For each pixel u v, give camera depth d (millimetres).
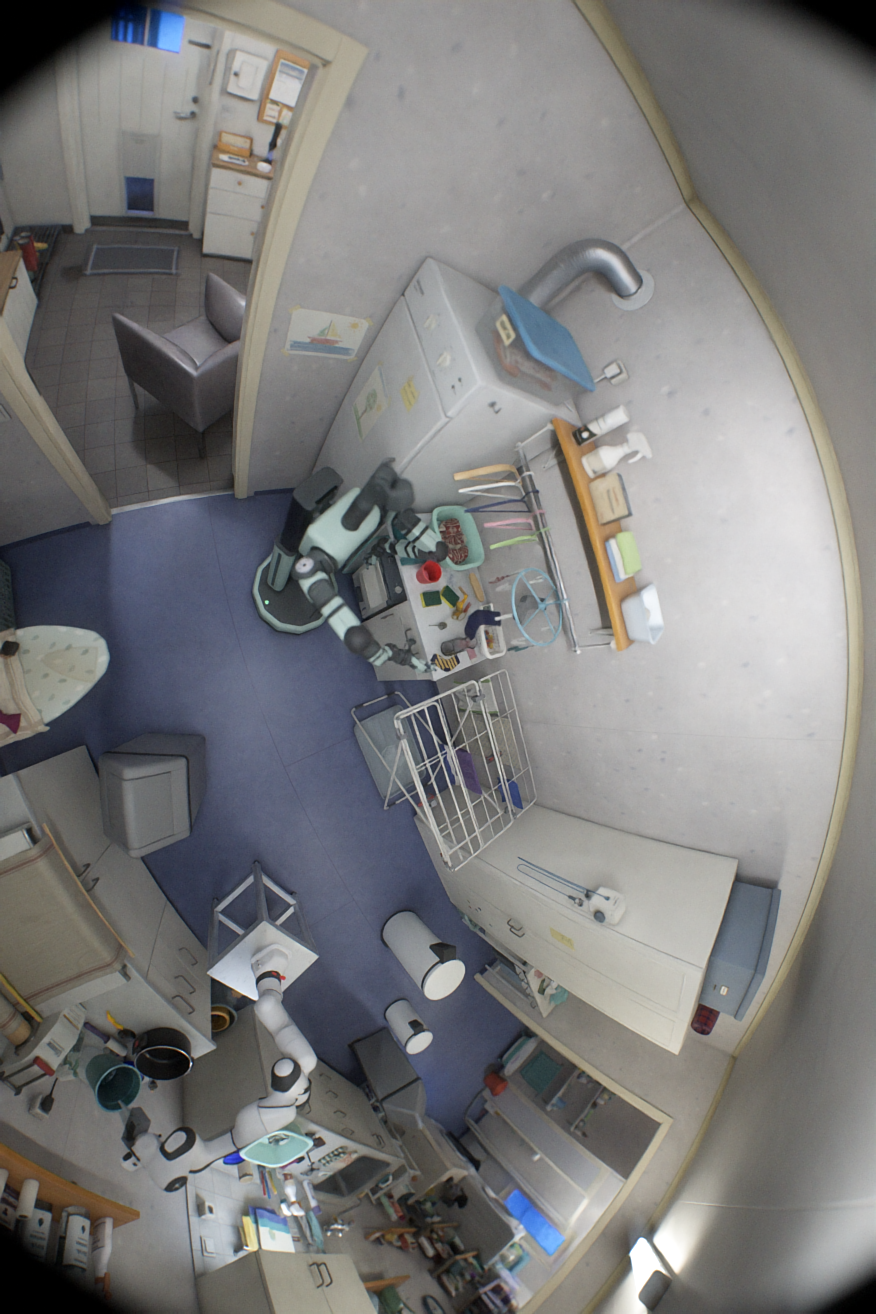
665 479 906
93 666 681
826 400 408
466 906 2122
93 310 788
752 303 455
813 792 753
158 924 947
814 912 734
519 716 1879
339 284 628
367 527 1013
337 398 1194
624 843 1408
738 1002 664
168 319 1161
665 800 1267
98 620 1146
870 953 255
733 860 1022
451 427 870
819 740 723
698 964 699
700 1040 1286
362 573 1984
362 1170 804
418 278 654
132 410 1153
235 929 1331
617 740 1398
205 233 985
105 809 741
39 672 554
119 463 1157
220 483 1581
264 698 1754
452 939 2456
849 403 313
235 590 1666
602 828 1575
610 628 1258
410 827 2317
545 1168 1505
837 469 494
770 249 254
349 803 2038
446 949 1682
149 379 942
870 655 515
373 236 496
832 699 673
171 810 893
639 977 897
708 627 959
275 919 1511
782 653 780
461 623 1652
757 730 896
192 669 1491
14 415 365
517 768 1864
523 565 1515
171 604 1421
